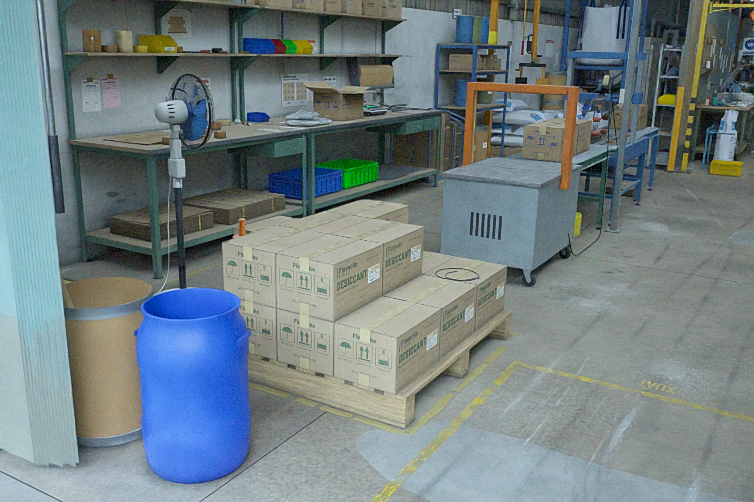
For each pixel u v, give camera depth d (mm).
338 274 2998
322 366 3107
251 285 3213
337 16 6991
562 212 5081
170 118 3984
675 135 9451
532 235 4636
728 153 9738
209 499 2473
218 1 5473
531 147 5524
